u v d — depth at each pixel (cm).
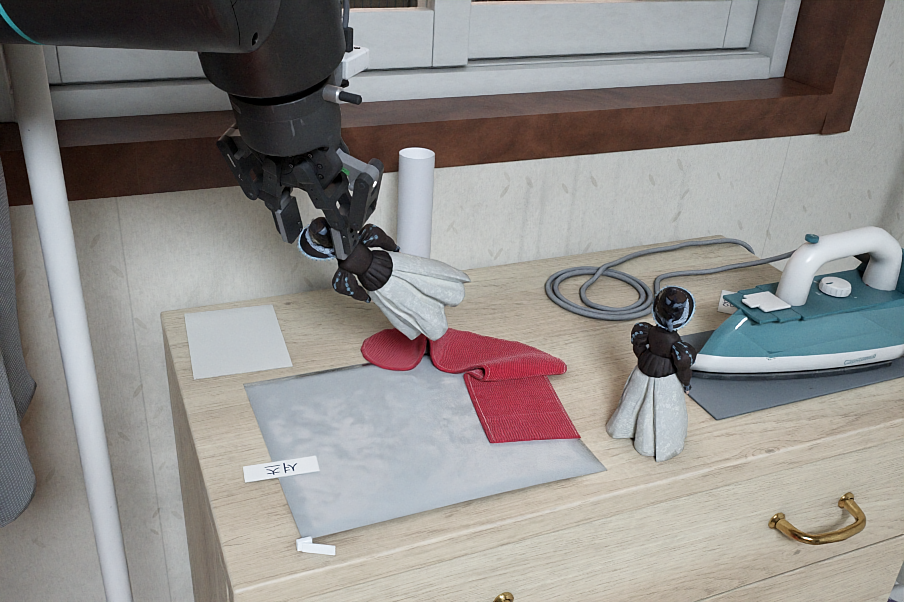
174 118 98.6
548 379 90.8
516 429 82.1
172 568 118.8
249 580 64.7
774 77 132.2
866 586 105.3
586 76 119.7
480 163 108.2
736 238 131.9
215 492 73.1
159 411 106.9
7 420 65.1
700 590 91.5
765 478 86.8
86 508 109.2
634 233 123.6
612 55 126.4
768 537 91.9
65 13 41.9
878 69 127.5
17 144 88.1
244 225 100.2
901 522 101.5
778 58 130.8
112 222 94.1
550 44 121.0
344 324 99.3
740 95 121.6
